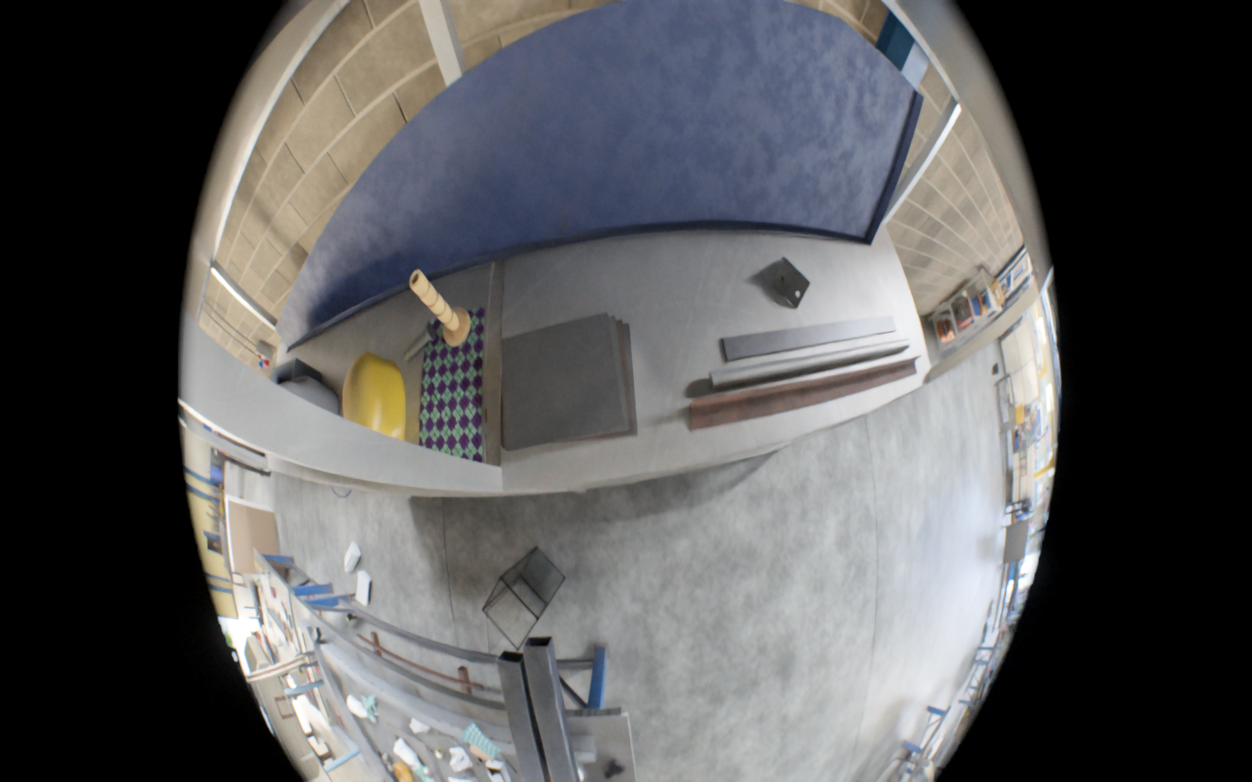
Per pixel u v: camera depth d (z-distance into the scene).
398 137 0.447
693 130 0.594
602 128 0.578
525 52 0.416
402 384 0.673
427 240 0.685
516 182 0.640
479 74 0.422
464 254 0.757
